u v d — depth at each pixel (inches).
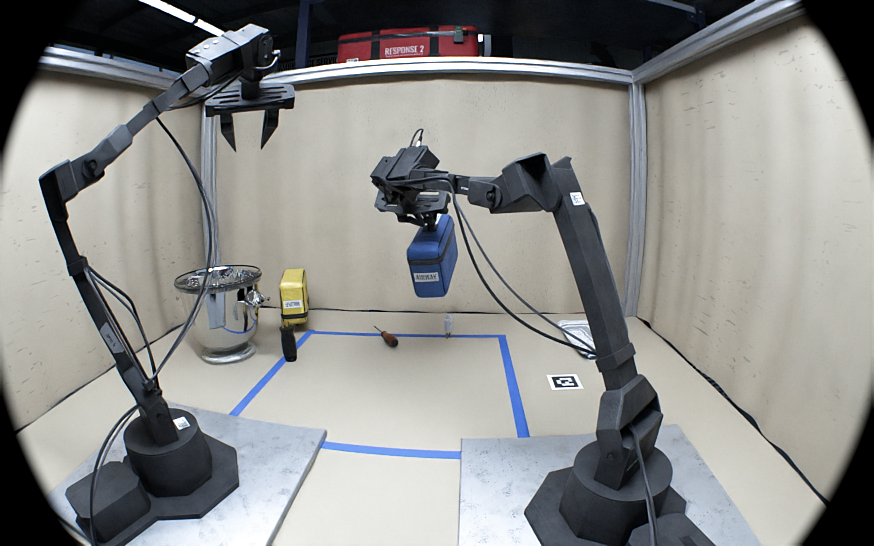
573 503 15.22
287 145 46.22
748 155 23.43
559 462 20.80
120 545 10.84
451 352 38.01
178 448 15.72
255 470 19.39
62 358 22.95
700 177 31.34
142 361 31.99
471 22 59.18
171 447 15.61
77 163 11.05
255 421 24.36
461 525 16.43
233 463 19.19
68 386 23.23
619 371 14.80
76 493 11.04
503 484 19.32
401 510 18.01
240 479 18.39
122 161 30.93
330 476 20.37
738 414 23.04
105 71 23.75
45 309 21.30
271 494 17.65
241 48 17.11
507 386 31.25
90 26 100.53
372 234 48.55
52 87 18.74
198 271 36.24
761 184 22.11
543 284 48.45
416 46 47.53
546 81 42.90
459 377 32.98
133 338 33.57
